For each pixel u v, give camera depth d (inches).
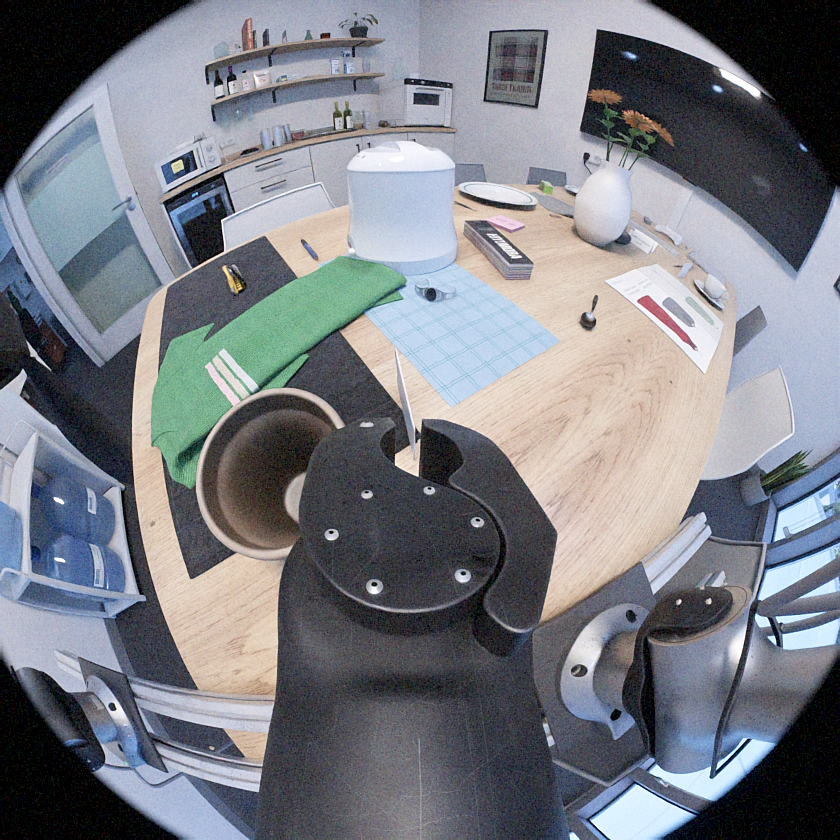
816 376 16.13
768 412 13.82
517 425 11.51
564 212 26.50
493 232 18.47
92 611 17.89
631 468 10.51
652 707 2.90
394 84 44.23
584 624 6.23
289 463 9.28
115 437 9.40
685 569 10.46
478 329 14.26
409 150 10.93
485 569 2.00
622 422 11.70
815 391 17.13
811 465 20.10
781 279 17.69
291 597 2.03
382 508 2.66
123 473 10.29
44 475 19.80
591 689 4.64
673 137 19.46
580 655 5.47
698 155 17.96
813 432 19.08
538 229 22.91
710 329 16.82
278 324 13.48
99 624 18.23
